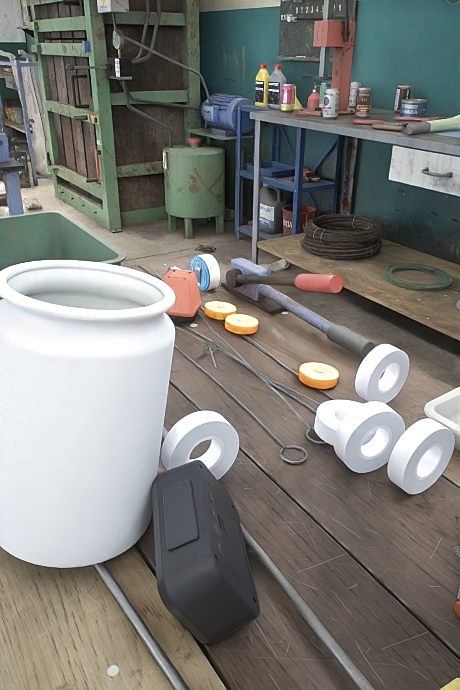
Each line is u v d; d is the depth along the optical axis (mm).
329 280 760
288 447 621
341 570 478
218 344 839
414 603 451
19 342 389
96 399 402
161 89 3859
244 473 586
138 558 488
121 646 417
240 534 479
